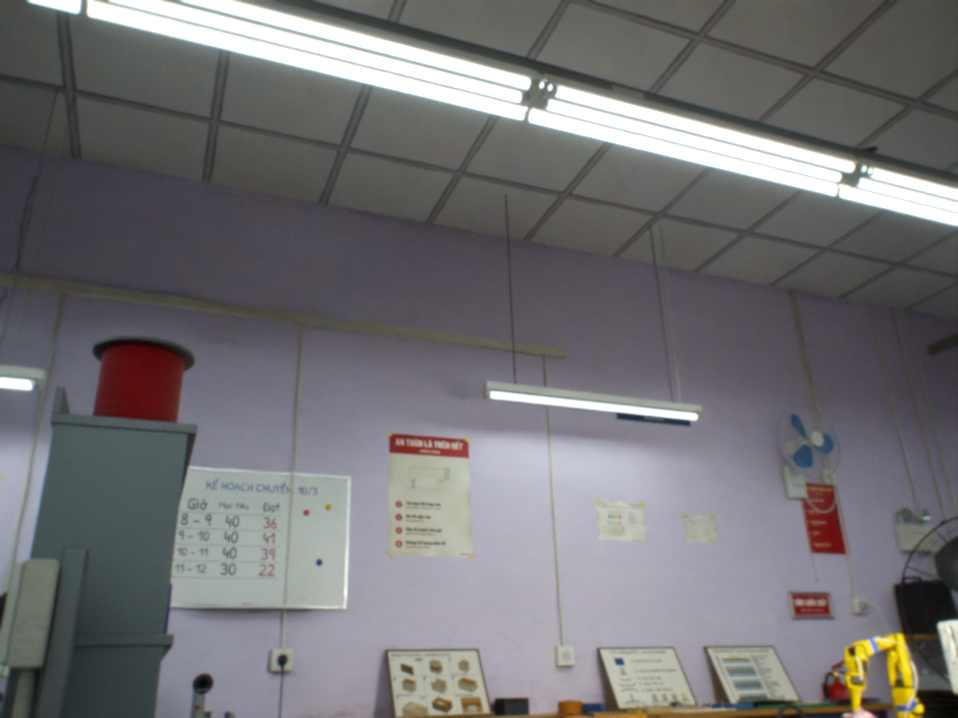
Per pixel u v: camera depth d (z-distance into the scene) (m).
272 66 3.380
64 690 0.706
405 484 3.912
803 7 3.164
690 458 4.602
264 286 4.025
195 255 3.951
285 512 3.644
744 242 4.839
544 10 3.142
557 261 4.778
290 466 3.739
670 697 3.849
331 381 3.969
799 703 3.879
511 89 2.347
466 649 3.699
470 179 4.165
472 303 4.446
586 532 4.180
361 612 3.613
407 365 4.156
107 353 0.978
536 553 4.033
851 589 4.680
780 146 2.595
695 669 4.119
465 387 4.234
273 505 3.636
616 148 3.959
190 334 3.796
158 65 3.356
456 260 4.513
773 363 5.120
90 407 3.511
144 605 0.844
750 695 4.009
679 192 4.328
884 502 5.029
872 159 2.792
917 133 3.916
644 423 4.574
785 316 5.318
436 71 2.271
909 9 3.189
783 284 5.364
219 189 4.133
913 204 2.936
